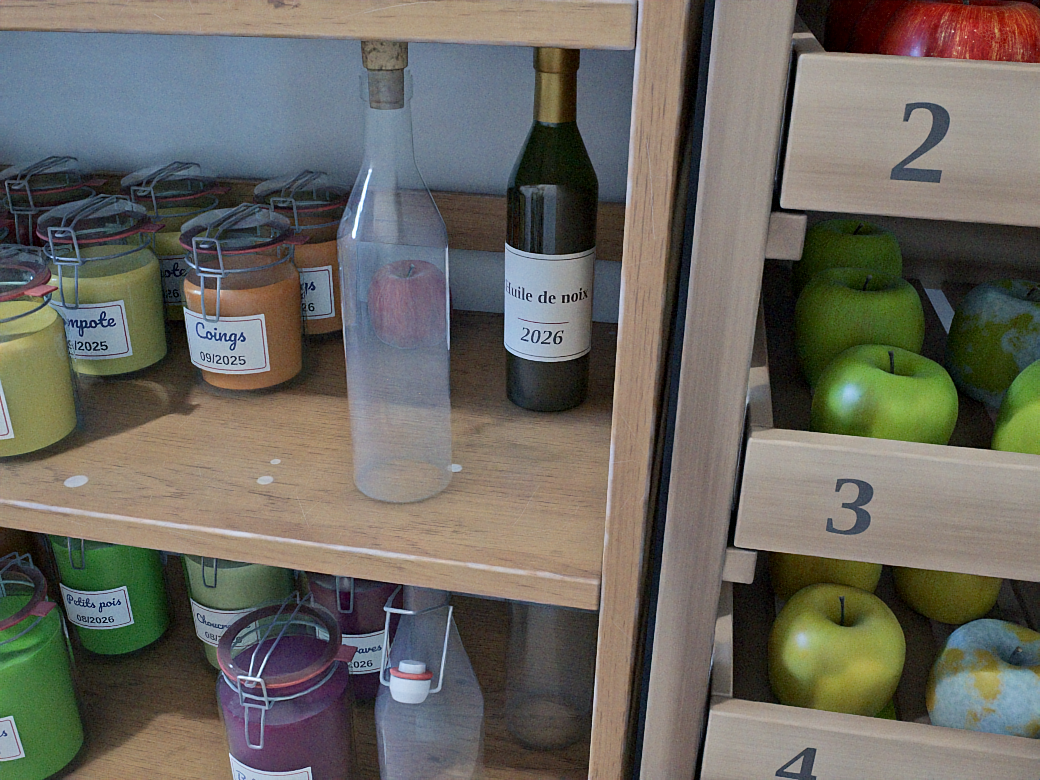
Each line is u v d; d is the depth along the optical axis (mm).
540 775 824
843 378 482
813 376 588
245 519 582
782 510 447
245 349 704
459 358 796
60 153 921
